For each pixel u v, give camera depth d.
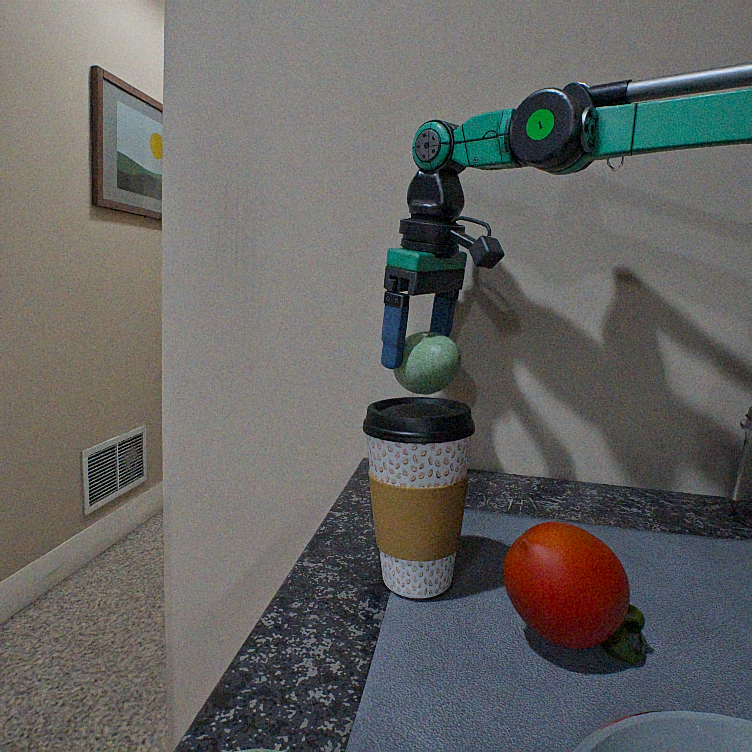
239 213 0.580
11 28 1.481
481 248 0.424
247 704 0.228
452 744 0.211
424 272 0.459
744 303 0.509
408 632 0.280
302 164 0.561
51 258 1.725
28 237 1.624
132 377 2.220
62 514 1.877
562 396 0.552
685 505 0.488
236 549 0.644
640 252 0.519
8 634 1.575
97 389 2.009
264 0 0.541
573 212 0.523
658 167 0.504
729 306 0.512
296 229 0.572
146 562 2.039
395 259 0.461
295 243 0.575
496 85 0.517
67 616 1.683
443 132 0.430
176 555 0.660
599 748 0.213
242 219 0.581
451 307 0.521
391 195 0.550
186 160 0.581
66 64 1.699
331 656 0.262
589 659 0.267
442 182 0.446
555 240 0.530
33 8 1.547
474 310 0.554
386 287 0.474
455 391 0.570
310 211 0.567
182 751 0.203
